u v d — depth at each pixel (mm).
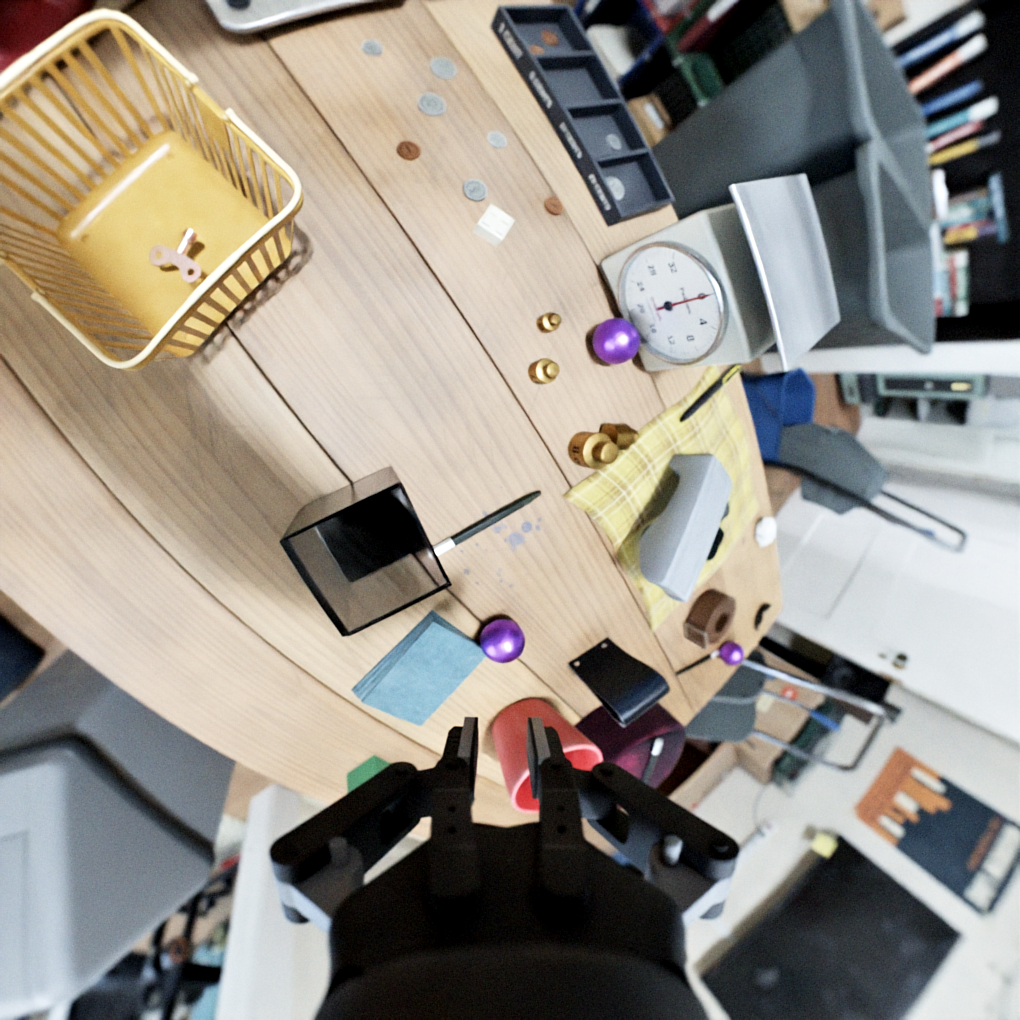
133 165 132
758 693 735
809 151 337
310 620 266
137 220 146
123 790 305
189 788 429
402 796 101
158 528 204
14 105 88
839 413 2068
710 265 203
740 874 1063
